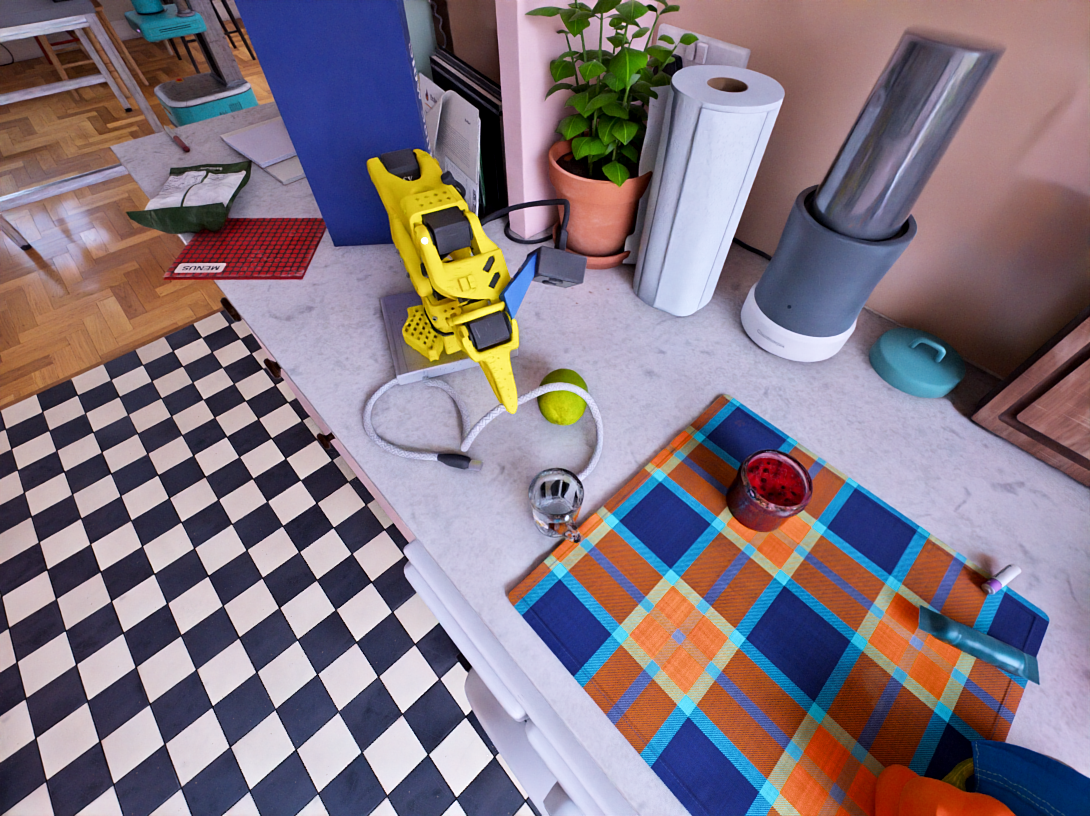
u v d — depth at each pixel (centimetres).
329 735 108.3
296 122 58.2
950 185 52.2
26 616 121.9
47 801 99.8
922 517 47.3
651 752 34.9
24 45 356.8
